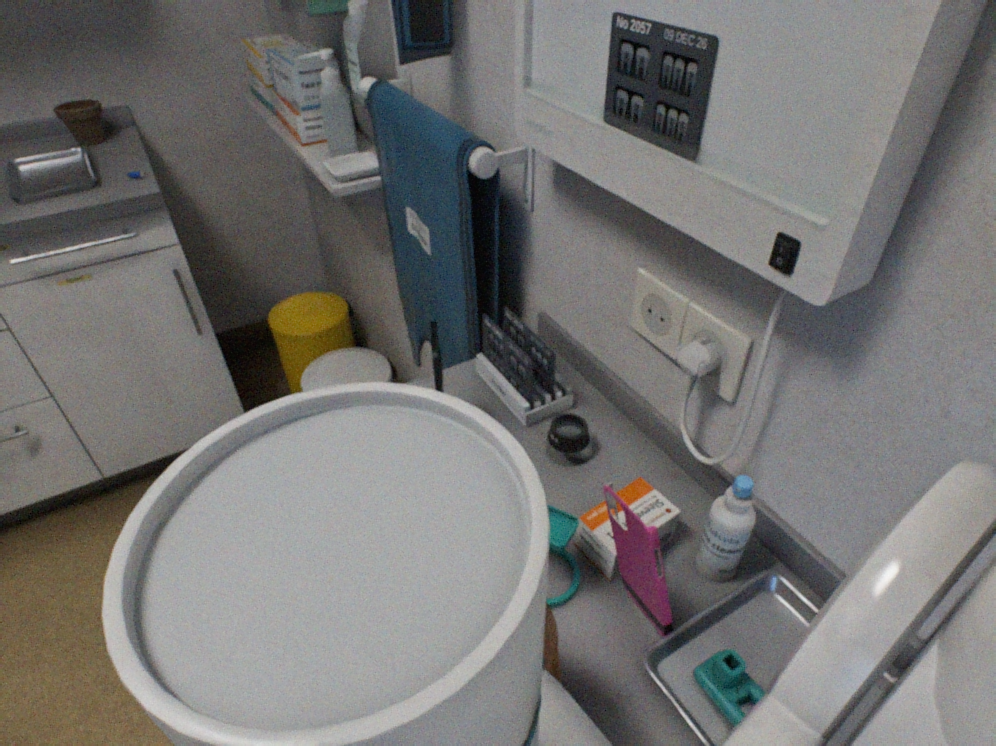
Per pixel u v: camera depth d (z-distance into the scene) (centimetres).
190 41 184.1
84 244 145.0
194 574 9.6
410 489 10.8
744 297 60.8
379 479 11.0
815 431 58.6
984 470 9.8
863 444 54.5
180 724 7.6
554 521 61.2
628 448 80.6
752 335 61.5
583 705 56.3
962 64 38.9
